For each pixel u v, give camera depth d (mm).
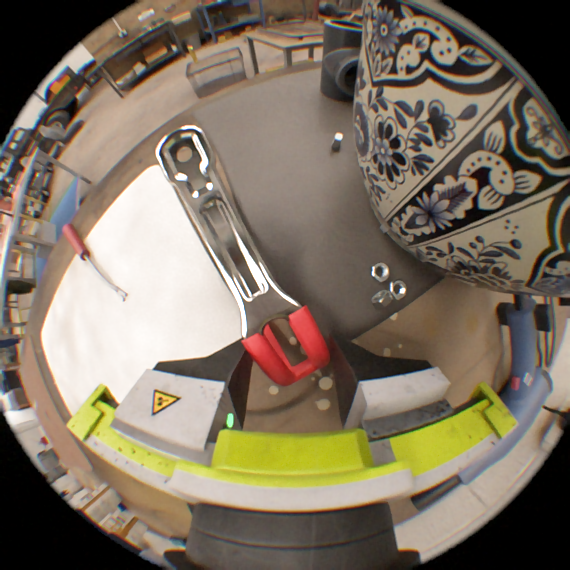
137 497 134
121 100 1406
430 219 63
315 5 847
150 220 164
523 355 89
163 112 1255
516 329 100
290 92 175
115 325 157
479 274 59
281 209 161
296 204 161
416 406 54
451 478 87
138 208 166
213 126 174
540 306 75
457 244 58
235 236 100
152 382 57
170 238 160
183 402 51
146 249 161
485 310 145
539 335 130
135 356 153
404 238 98
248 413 149
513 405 86
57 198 1309
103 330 157
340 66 105
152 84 1370
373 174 85
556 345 117
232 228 99
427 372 60
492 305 145
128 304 158
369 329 150
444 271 87
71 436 147
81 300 162
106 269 163
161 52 1094
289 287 155
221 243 100
